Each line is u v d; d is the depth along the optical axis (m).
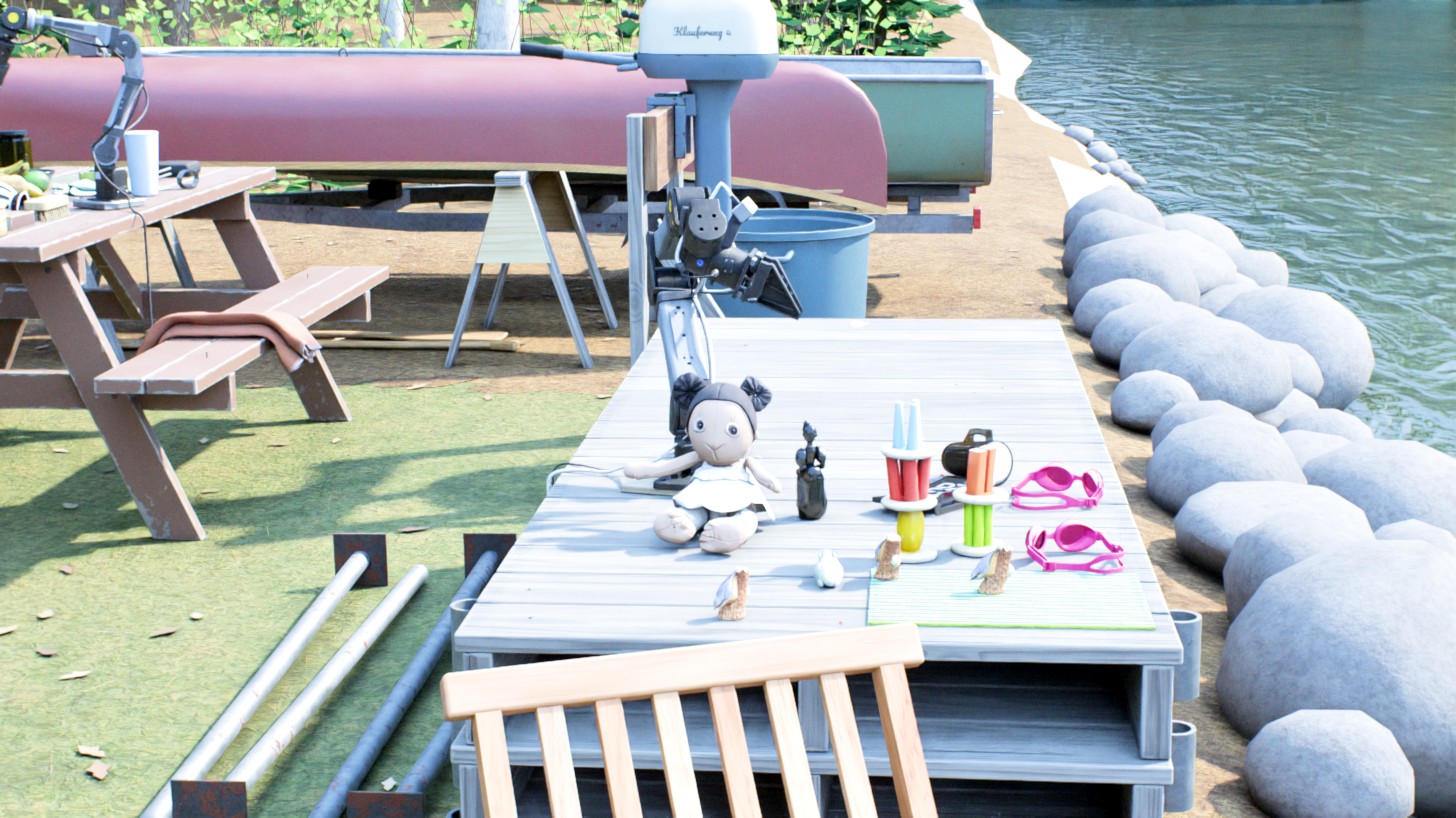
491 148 7.387
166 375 5.081
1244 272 9.789
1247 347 6.965
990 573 2.952
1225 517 5.084
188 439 6.431
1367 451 5.867
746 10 5.746
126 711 4.148
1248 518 5.068
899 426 3.106
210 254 10.298
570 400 6.934
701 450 3.263
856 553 3.175
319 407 6.653
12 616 4.745
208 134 7.405
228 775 3.823
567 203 8.124
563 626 2.850
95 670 4.385
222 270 9.786
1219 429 5.662
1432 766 3.870
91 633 4.621
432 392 7.077
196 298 6.578
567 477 3.643
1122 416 6.582
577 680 2.181
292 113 7.372
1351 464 5.817
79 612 4.768
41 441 6.420
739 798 2.177
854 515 3.389
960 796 3.063
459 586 4.933
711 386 3.264
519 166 7.393
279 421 6.664
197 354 5.340
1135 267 8.396
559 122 7.396
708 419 3.241
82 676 4.350
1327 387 7.948
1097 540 3.170
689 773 2.176
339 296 6.233
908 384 4.389
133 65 5.651
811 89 7.540
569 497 3.522
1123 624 2.821
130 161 5.938
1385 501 5.670
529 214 7.339
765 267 3.395
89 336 5.252
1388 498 5.676
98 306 6.611
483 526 5.440
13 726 4.075
